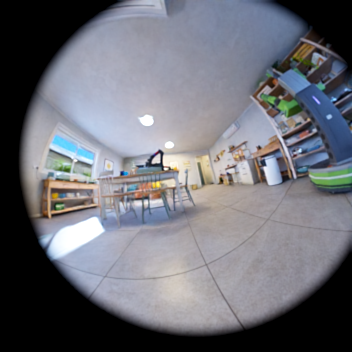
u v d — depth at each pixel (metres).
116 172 2.639
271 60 0.534
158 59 0.606
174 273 0.160
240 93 1.494
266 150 1.423
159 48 0.447
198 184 4.306
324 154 0.449
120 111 1.220
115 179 0.878
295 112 0.469
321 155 0.505
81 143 0.949
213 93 1.490
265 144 1.745
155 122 2.013
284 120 1.120
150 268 0.166
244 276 0.101
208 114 2.192
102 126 1.279
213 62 0.796
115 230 0.443
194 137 3.405
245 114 2.172
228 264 0.185
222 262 0.206
